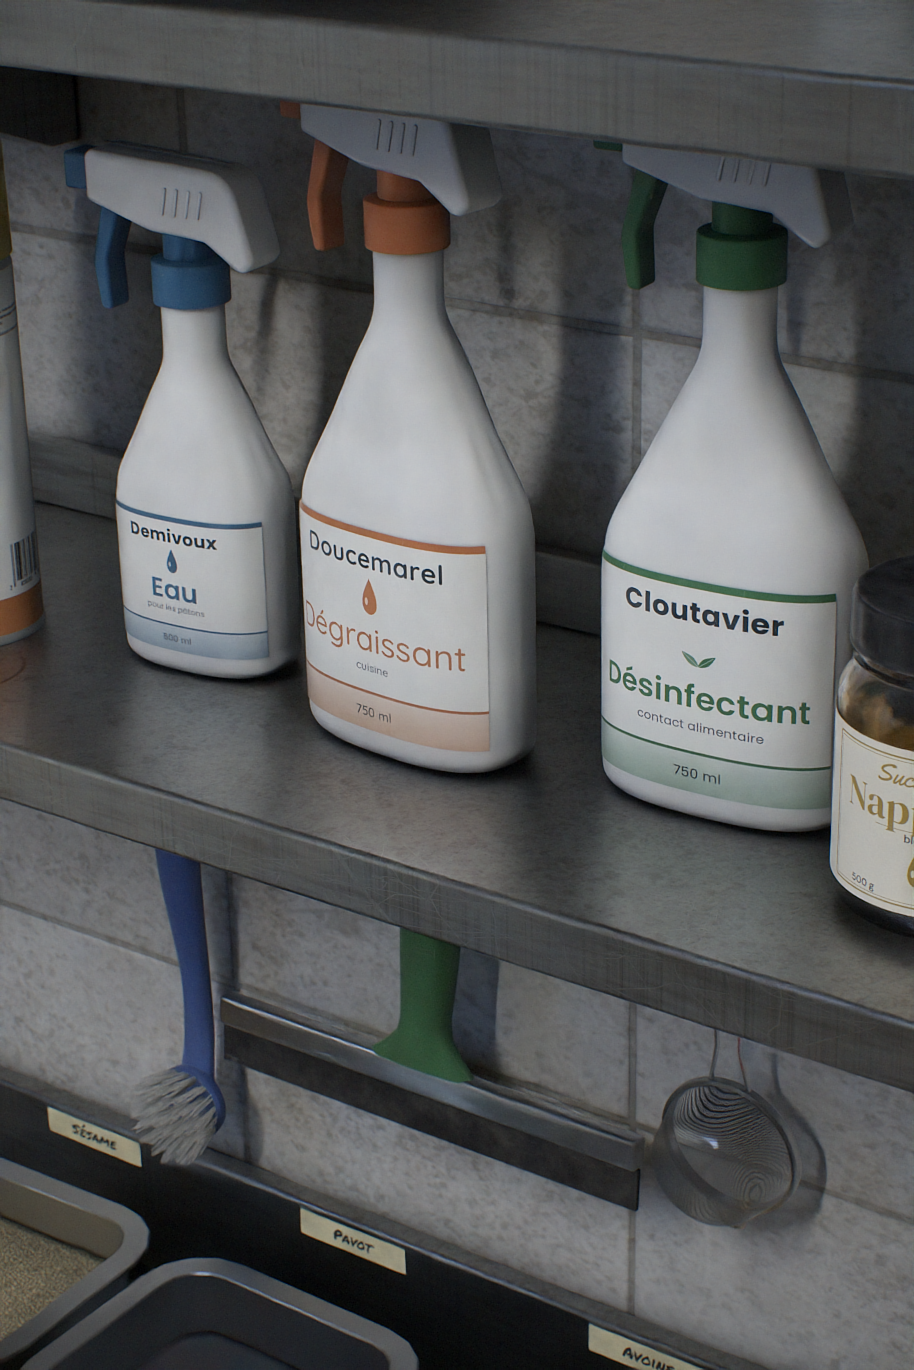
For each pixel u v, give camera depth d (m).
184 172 1.102
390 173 1.016
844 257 1.089
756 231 0.963
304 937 1.409
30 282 1.360
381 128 1.010
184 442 1.144
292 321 1.269
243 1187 1.482
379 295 1.037
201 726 1.133
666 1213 1.328
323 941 1.402
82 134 1.305
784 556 0.985
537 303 1.184
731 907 0.978
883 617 0.917
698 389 0.987
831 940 0.954
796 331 1.114
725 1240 1.312
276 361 1.283
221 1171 1.489
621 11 0.852
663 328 1.151
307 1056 1.361
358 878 1.028
